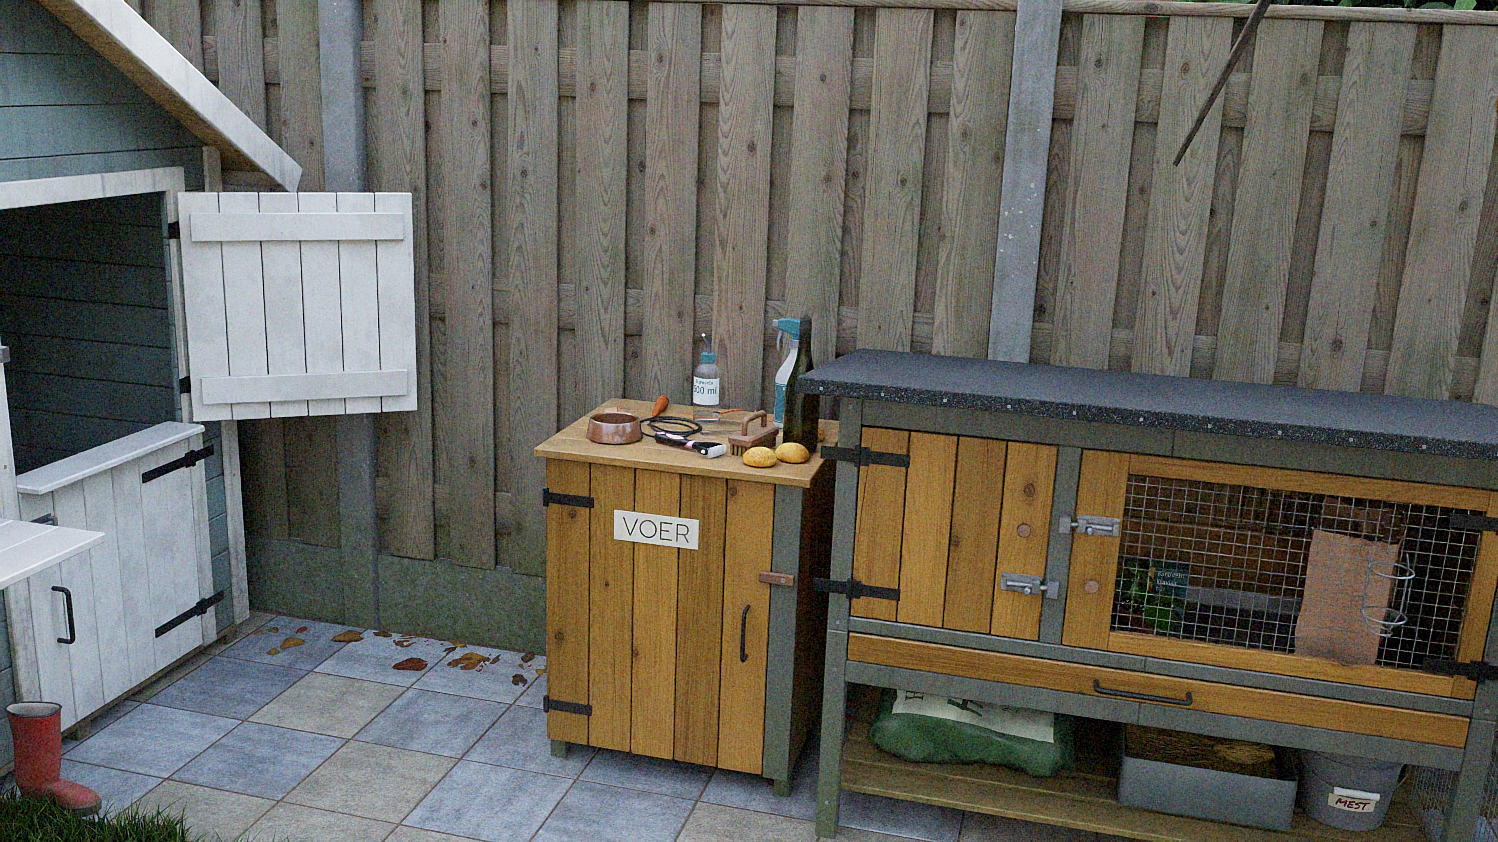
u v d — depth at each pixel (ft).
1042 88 9.967
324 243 11.173
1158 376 10.075
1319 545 8.545
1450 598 9.164
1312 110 9.657
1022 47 9.933
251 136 10.823
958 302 10.604
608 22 10.780
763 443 9.809
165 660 11.239
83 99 9.762
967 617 8.846
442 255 11.780
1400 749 8.321
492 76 11.203
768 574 9.472
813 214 10.732
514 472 12.003
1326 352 9.984
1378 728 8.311
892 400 8.247
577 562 9.915
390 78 11.386
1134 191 10.158
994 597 8.770
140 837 8.946
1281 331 10.130
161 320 11.748
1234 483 8.187
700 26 10.600
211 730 10.693
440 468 12.311
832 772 9.386
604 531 9.795
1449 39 9.273
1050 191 10.317
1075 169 10.129
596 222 11.223
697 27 10.605
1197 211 9.977
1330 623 8.645
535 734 10.837
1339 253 9.794
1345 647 8.636
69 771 9.995
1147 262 10.159
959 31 10.102
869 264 10.714
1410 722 8.251
